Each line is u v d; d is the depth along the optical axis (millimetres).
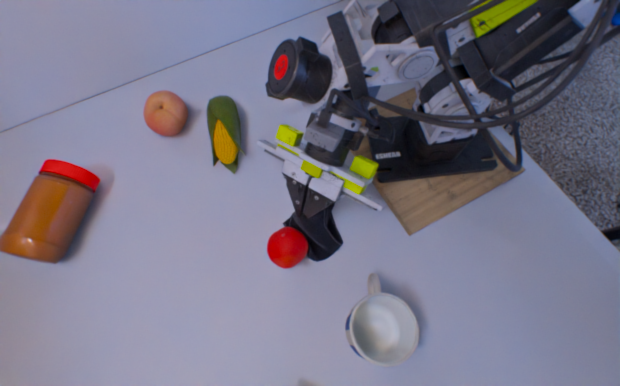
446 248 550
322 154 429
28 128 658
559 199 586
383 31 354
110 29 596
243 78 703
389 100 653
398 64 342
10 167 623
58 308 520
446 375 476
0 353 495
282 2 722
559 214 572
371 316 501
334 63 369
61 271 543
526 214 572
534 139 1549
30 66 583
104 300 524
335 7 787
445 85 440
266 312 513
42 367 487
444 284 527
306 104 406
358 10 358
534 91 271
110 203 591
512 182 597
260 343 496
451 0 322
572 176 1470
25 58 568
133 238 564
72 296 527
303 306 516
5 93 600
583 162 1497
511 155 599
